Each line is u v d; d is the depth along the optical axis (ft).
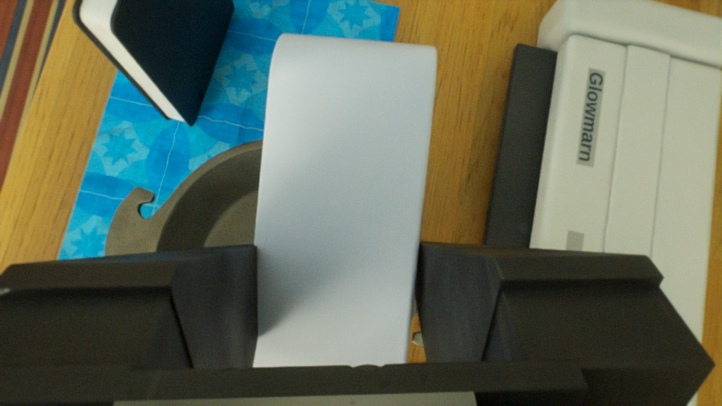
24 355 0.206
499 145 1.185
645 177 1.080
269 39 1.274
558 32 1.176
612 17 1.135
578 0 1.140
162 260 0.255
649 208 1.068
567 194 1.061
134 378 0.185
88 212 1.163
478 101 1.304
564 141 1.082
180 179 1.194
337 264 0.468
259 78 1.256
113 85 1.218
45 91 1.205
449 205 1.250
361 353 0.468
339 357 0.470
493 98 1.309
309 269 0.469
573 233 1.048
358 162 0.464
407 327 0.466
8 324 0.219
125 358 0.206
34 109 1.196
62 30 1.234
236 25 1.272
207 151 1.212
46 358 0.205
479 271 0.277
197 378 0.186
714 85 1.132
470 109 1.298
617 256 0.255
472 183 1.265
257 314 0.472
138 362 0.204
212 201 1.115
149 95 1.052
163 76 0.960
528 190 1.161
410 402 0.180
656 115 1.107
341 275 0.468
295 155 0.467
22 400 0.177
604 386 0.215
